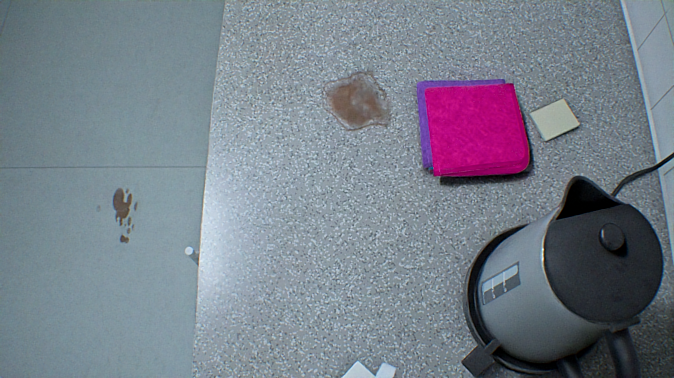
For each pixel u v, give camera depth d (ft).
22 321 5.149
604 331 1.651
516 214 2.443
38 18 6.321
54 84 6.016
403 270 2.358
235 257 2.365
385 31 2.738
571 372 2.008
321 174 2.491
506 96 2.534
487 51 2.712
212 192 2.457
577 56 2.717
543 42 2.738
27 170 5.672
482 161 2.431
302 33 2.728
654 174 2.515
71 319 5.173
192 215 5.539
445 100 2.520
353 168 2.502
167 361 5.073
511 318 1.946
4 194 5.579
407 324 2.285
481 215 2.440
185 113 5.902
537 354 2.026
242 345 2.247
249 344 2.249
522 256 1.821
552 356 2.018
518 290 1.838
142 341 5.127
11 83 6.022
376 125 2.571
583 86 2.660
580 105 2.625
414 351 2.250
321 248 2.384
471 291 2.270
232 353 2.236
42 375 4.986
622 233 1.591
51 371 5.002
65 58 6.129
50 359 5.039
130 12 6.336
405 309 2.305
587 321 1.609
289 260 2.365
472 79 2.658
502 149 2.447
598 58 2.717
